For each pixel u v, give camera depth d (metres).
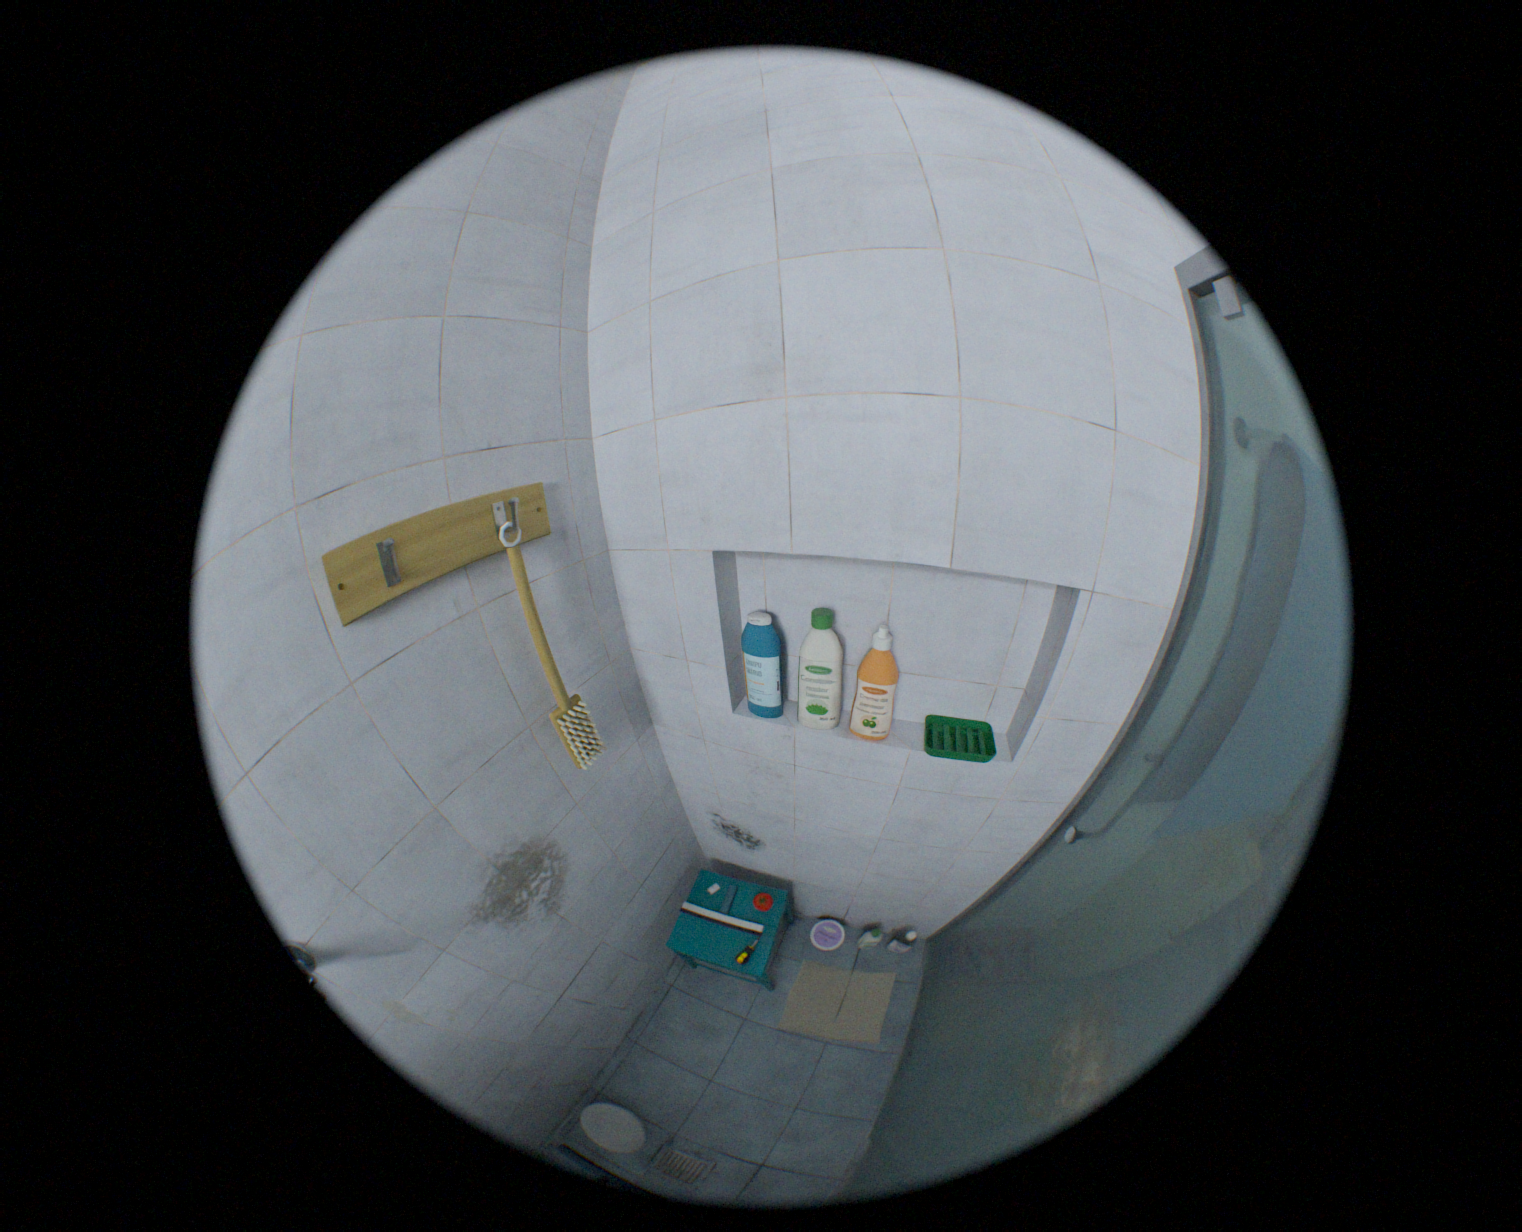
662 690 0.657
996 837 0.517
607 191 0.204
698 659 0.578
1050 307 0.171
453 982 0.164
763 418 0.363
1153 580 0.246
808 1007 0.683
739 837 0.848
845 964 0.831
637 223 0.247
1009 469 0.287
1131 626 0.281
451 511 0.265
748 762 0.659
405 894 0.170
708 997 0.721
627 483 0.474
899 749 0.506
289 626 0.090
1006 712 0.479
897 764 0.521
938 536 0.353
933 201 0.144
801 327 0.294
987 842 0.531
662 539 0.496
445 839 0.261
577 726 0.465
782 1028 0.610
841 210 0.190
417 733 0.250
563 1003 0.360
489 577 0.345
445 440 0.238
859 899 0.820
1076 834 0.350
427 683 0.268
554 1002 0.338
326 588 0.135
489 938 0.272
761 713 0.588
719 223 0.234
